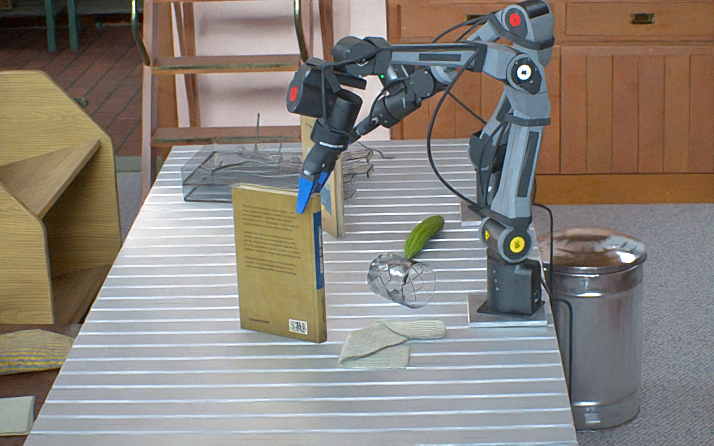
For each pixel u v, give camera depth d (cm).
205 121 616.0
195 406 243.7
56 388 252.0
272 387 249.6
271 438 232.7
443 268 297.2
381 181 349.4
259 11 601.5
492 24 307.4
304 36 513.0
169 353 263.4
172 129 522.0
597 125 560.3
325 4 579.8
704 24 546.8
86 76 783.9
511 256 268.0
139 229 323.8
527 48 305.3
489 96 559.7
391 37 555.0
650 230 541.1
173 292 289.8
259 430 235.3
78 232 393.0
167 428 236.6
